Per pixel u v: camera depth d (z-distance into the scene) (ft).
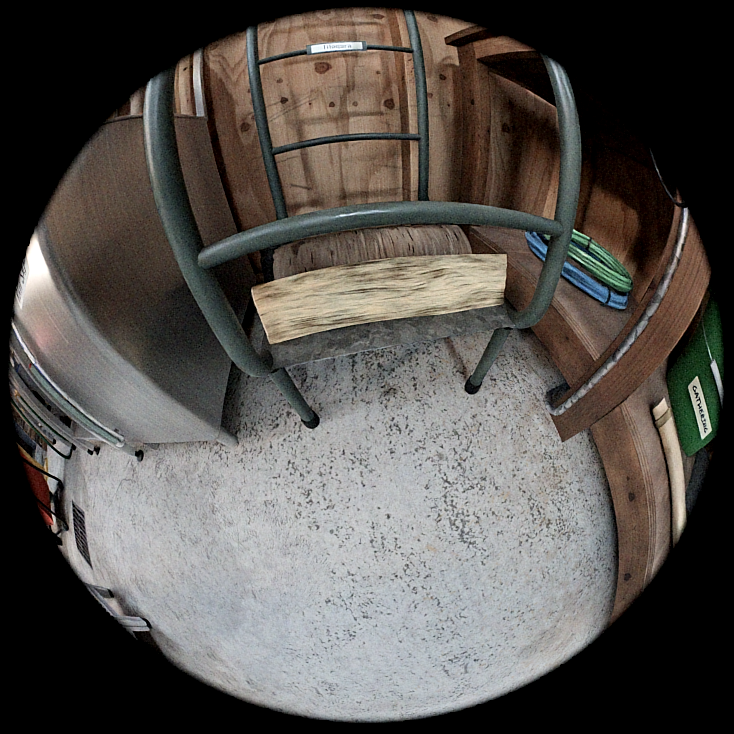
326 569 0.850
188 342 0.944
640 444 0.433
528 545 0.769
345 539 0.962
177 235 0.310
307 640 0.510
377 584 0.786
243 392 1.577
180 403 0.813
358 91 0.936
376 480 1.162
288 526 1.007
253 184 1.591
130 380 0.541
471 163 1.278
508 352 1.618
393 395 1.483
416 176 1.631
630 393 0.546
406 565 0.846
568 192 0.330
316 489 1.145
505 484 1.043
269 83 0.645
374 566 0.857
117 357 0.461
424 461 1.203
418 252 0.985
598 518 0.675
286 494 1.126
